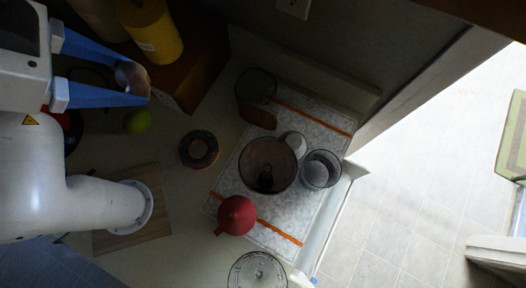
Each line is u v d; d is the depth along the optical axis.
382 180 1.499
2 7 0.196
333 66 0.565
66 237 0.563
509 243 1.165
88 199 0.376
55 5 0.552
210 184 0.594
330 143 0.615
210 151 0.584
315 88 0.641
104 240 0.550
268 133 0.625
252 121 0.619
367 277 1.348
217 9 0.593
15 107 0.233
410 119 1.611
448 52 0.381
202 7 0.615
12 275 1.376
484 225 1.417
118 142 0.628
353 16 0.427
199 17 0.570
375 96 0.549
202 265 0.542
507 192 1.468
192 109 0.632
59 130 0.351
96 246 0.547
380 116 0.613
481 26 0.068
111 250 0.544
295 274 0.623
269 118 0.558
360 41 0.466
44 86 0.221
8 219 0.272
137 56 0.542
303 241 0.550
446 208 1.447
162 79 0.524
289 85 0.667
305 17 0.476
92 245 0.548
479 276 1.342
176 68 0.532
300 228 0.558
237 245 0.553
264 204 0.575
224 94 0.662
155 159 0.613
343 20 0.444
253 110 0.554
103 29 0.509
